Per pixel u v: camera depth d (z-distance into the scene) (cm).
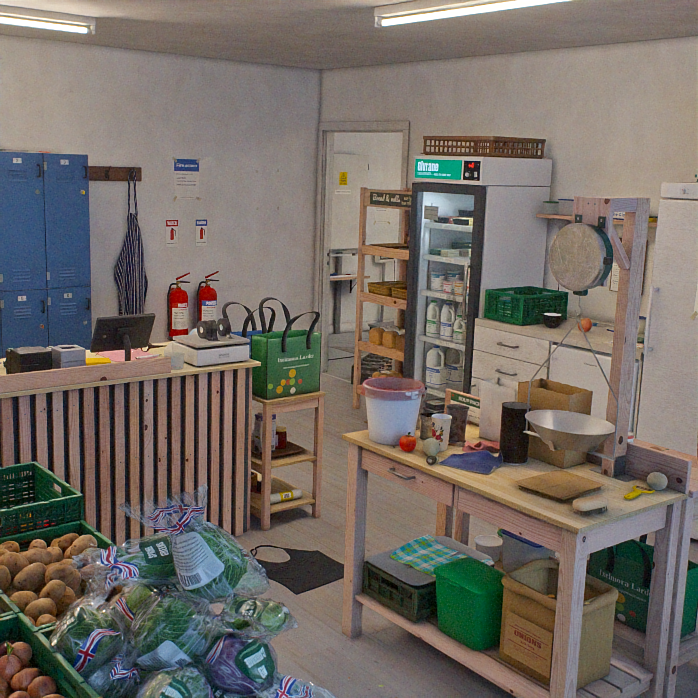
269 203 762.5
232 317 759.6
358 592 364.8
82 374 394.0
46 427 389.1
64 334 629.4
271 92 746.0
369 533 470.0
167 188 705.2
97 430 406.3
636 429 490.4
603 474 318.9
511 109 617.8
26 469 326.2
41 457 390.1
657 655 313.8
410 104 692.2
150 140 690.5
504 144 610.5
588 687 305.6
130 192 687.8
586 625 300.7
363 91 732.2
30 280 609.2
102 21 533.5
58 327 626.0
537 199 588.5
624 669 317.4
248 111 736.2
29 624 219.9
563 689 283.9
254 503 477.3
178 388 424.0
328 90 766.2
